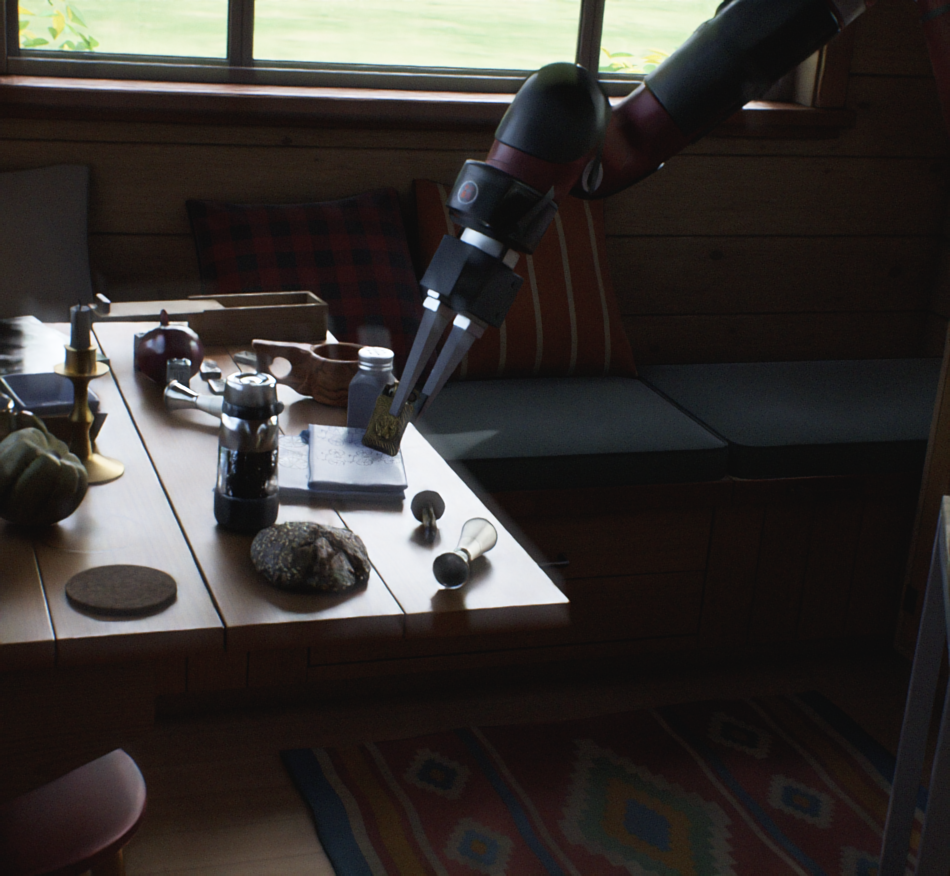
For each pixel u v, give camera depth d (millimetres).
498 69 3346
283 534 1554
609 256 3431
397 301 3071
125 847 2453
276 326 2271
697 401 3145
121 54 3106
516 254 1623
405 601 1524
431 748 2771
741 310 3573
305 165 3166
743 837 2596
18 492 1569
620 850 2535
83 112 2992
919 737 2084
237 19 3144
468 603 1531
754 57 1685
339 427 1907
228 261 3032
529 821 2591
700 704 2989
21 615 1439
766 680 3118
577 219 3280
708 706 2983
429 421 2911
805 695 3057
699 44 1703
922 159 3595
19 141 2990
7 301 2857
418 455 1897
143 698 1477
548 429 2919
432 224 3194
